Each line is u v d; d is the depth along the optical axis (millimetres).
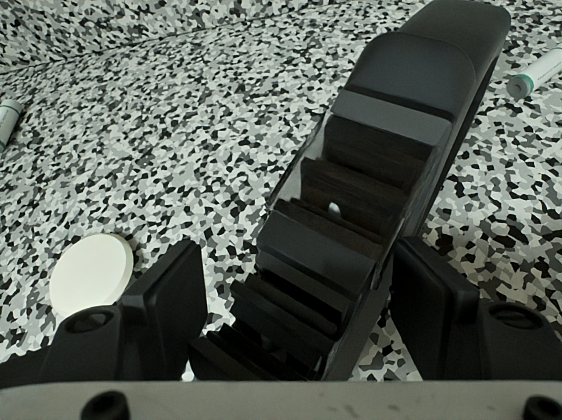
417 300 87
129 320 73
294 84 232
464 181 171
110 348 57
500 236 153
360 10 267
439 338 73
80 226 197
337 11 271
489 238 153
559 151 171
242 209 184
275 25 275
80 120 251
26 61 301
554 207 156
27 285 181
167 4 267
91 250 173
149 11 271
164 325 77
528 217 155
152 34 289
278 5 274
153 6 268
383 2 268
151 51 286
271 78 239
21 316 172
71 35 283
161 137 226
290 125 212
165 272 84
